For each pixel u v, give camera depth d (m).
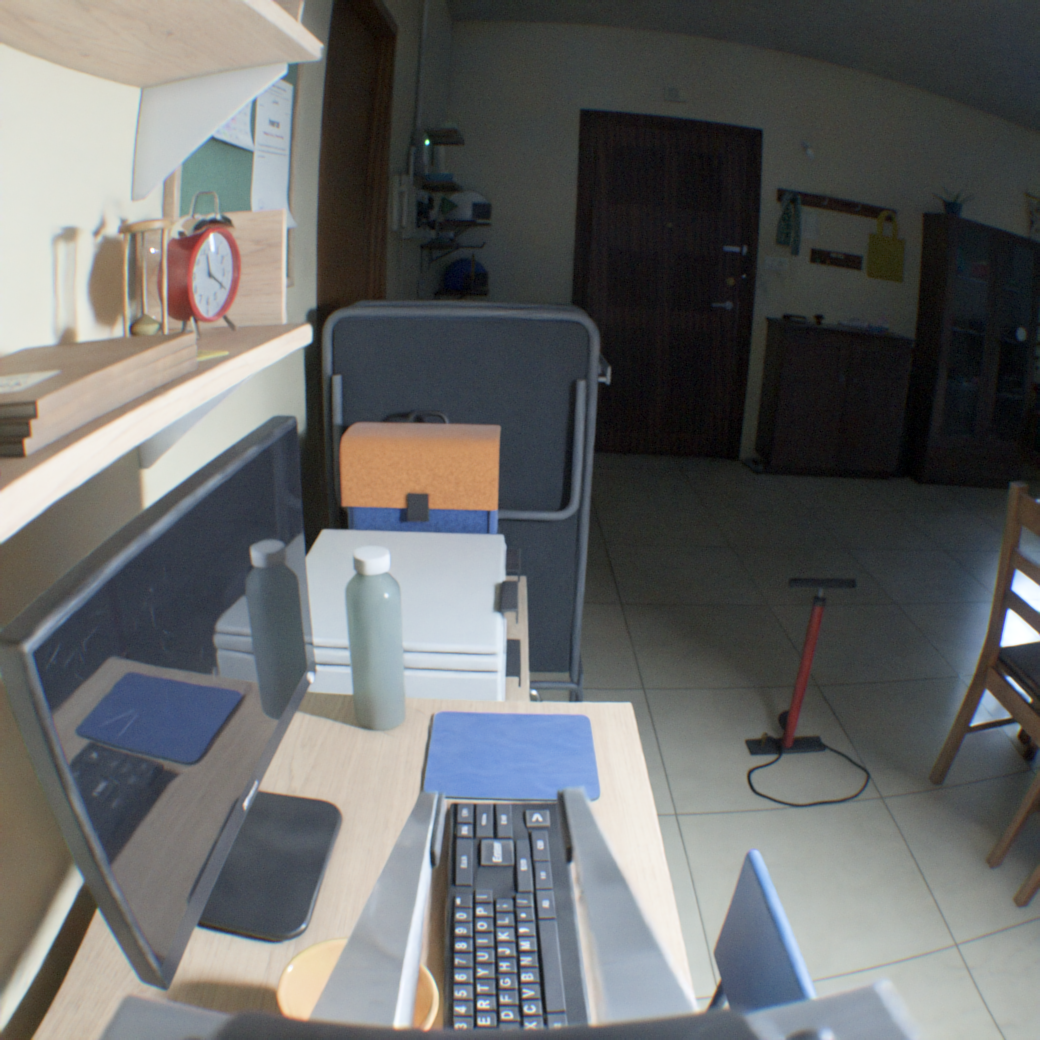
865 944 1.369
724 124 4.189
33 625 0.343
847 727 2.191
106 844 0.388
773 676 2.482
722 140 4.241
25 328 0.570
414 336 1.562
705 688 2.413
